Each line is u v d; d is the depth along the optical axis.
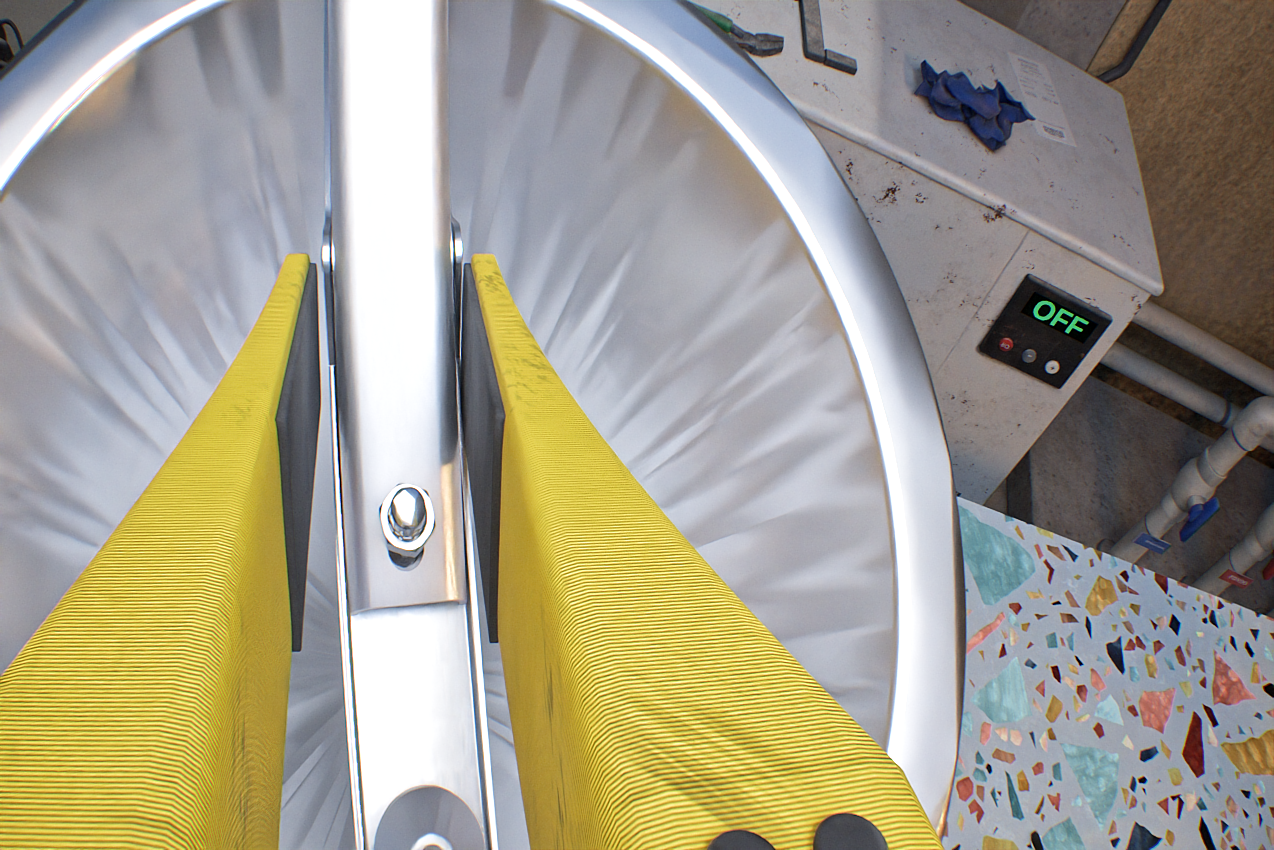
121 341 0.172
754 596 0.190
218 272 0.186
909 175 1.298
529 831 0.085
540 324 0.215
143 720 0.054
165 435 0.191
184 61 0.156
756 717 0.061
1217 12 1.476
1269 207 1.696
